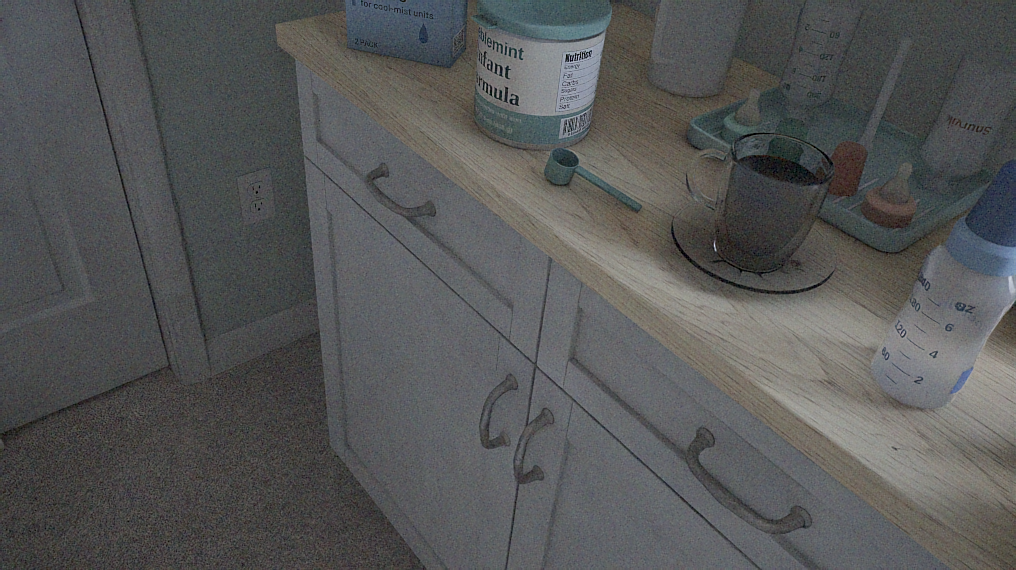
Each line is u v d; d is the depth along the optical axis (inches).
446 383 40.84
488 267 33.66
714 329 24.46
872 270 27.48
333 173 41.87
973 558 19.23
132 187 55.55
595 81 31.56
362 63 36.79
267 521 58.36
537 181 30.17
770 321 24.96
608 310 27.90
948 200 31.04
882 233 27.86
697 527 28.30
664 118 34.96
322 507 59.63
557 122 31.24
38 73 49.79
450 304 36.86
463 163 30.74
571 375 31.13
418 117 33.26
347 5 36.63
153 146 54.24
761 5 39.45
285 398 67.49
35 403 62.28
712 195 30.39
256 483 60.79
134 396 66.36
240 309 67.55
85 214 56.62
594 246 27.27
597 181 29.36
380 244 40.45
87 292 60.23
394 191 37.86
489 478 40.15
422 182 35.48
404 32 36.63
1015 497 20.38
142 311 63.95
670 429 28.00
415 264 38.20
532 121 31.06
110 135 54.92
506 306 33.12
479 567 45.30
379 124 36.08
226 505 59.12
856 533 23.05
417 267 38.15
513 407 35.63
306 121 42.18
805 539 24.74
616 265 26.54
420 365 42.56
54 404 63.42
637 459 29.72
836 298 26.12
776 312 25.32
